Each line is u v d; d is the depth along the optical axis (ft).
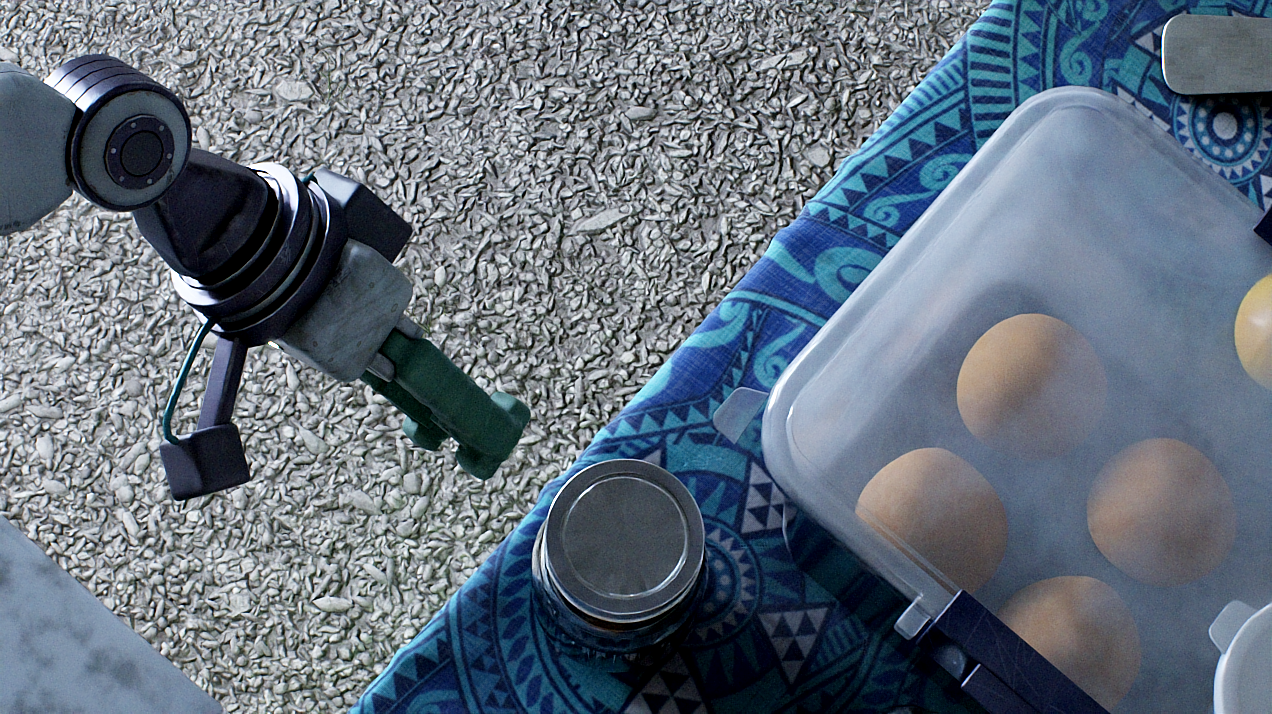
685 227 6.911
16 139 2.456
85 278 6.791
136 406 6.669
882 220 3.968
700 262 6.878
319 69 7.029
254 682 6.437
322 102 6.995
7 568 4.124
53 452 6.618
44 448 6.615
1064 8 4.112
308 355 2.731
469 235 6.878
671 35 7.108
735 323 3.900
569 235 6.889
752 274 3.936
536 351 6.773
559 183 6.940
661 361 6.778
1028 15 4.102
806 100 7.057
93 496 6.578
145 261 6.806
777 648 3.730
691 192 6.947
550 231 6.891
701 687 3.705
